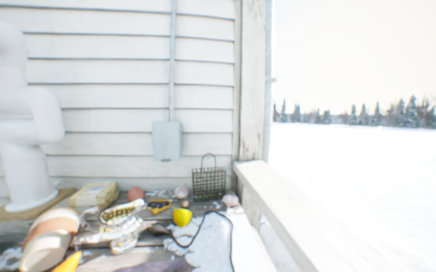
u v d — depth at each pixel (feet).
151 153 1.791
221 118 1.904
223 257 0.906
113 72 1.593
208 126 1.878
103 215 0.908
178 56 1.692
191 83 1.768
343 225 0.676
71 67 1.505
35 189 1.210
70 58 1.493
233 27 1.769
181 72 1.736
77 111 1.595
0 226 1.560
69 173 1.641
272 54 1.943
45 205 1.225
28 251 0.644
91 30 1.477
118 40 1.563
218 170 1.811
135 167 1.791
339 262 0.482
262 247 1.432
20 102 1.032
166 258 0.879
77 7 1.415
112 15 1.515
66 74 1.497
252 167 1.667
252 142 1.924
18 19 1.326
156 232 1.046
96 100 1.597
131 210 1.060
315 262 0.491
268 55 1.923
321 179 5.165
